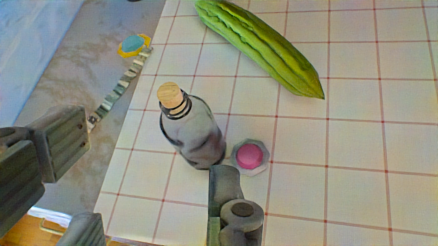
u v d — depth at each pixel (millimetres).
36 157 104
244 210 104
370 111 266
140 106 321
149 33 371
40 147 102
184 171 276
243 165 261
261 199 250
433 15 298
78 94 349
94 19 407
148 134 303
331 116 271
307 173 252
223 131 287
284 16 338
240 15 297
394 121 257
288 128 275
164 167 282
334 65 295
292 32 325
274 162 263
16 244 1252
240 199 111
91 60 370
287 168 258
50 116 111
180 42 352
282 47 270
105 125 320
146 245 1002
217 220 101
